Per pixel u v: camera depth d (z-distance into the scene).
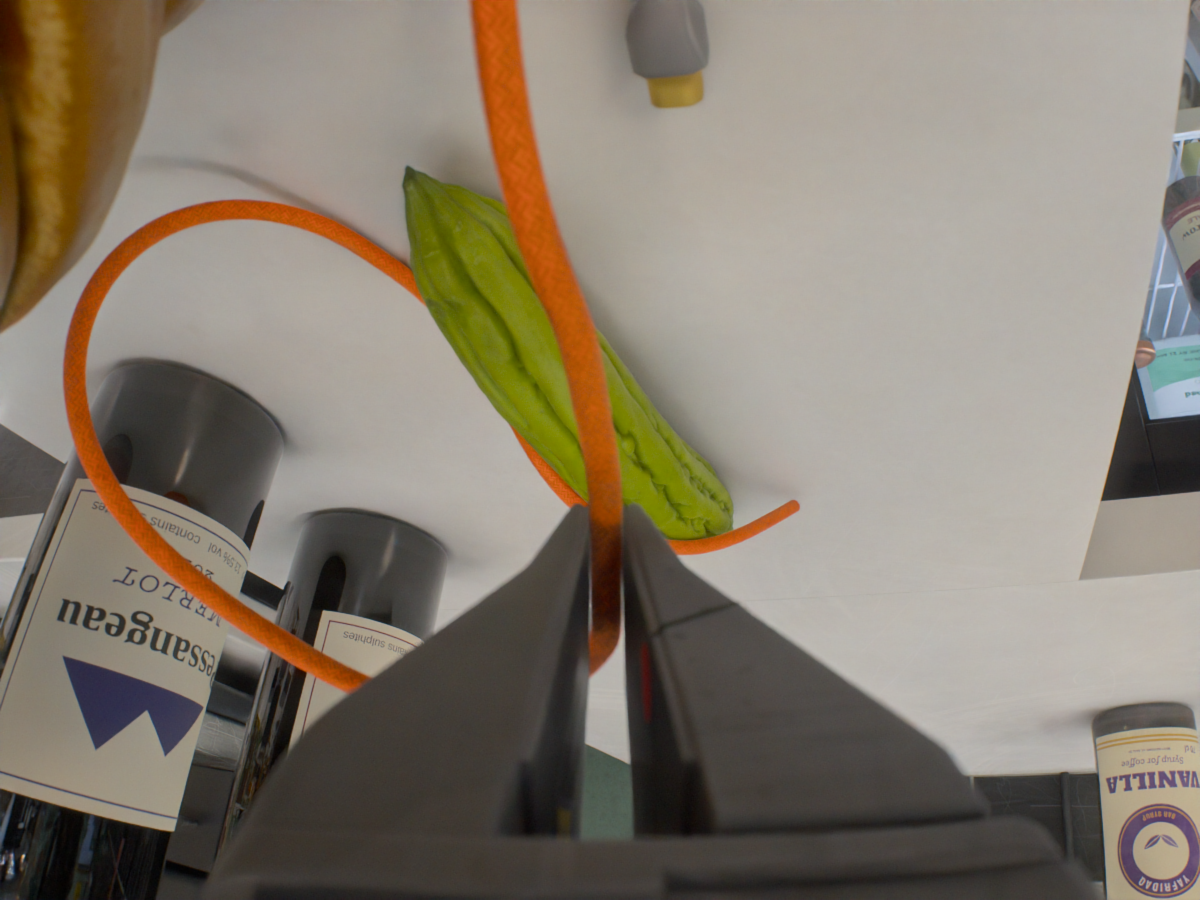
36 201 0.071
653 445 0.227
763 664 0.076
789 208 0.181
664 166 0.175
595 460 0.113
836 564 0.356
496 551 0.387
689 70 0.139
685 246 0.196
